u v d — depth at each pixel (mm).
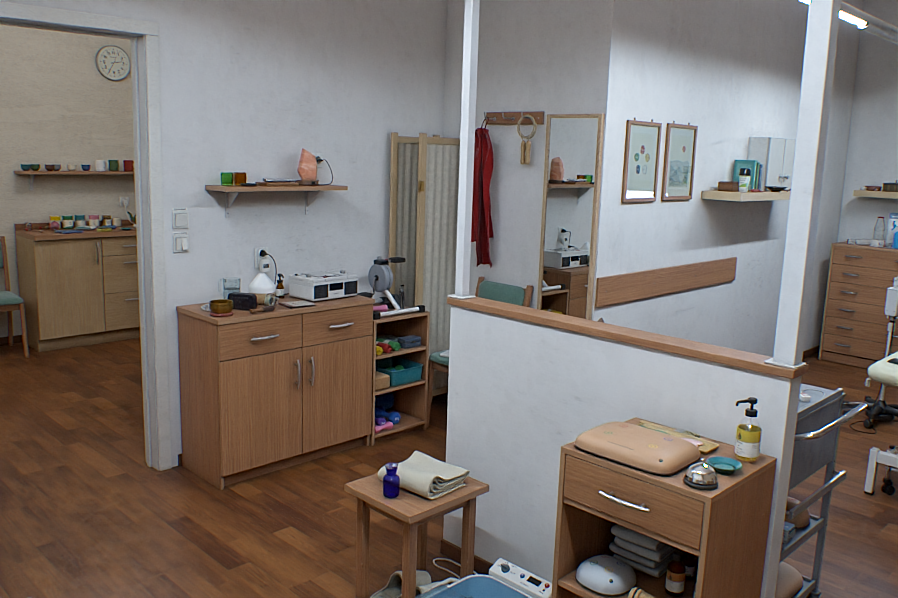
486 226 4657
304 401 3959
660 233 4658
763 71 5317
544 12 4303
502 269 4711
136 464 3966
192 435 3855
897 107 6372
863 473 4156
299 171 4093
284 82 4083
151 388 3850
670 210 4702
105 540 3191
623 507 2070
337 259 4499
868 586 3025
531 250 4541
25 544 3130
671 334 4935
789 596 2594
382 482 2792
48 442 4209
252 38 3916
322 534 3316
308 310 3889
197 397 3775
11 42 5914
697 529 1922
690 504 1929
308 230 4328
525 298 4535
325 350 4006
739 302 5574
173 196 3748
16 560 3006
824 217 6511
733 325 5559
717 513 1927
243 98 3931
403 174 4688
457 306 2998
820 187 2079
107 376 5444
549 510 2781
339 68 4313
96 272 6188
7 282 6036
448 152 4657
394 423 4521
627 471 2050
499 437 2915
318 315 3943
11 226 6110
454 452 3093
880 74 6434
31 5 3188
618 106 4161
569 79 4234
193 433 3845
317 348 3969
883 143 6475
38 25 3280
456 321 3010
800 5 5590
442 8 4780
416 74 4712
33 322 6027
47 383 5235
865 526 3538
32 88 6069
